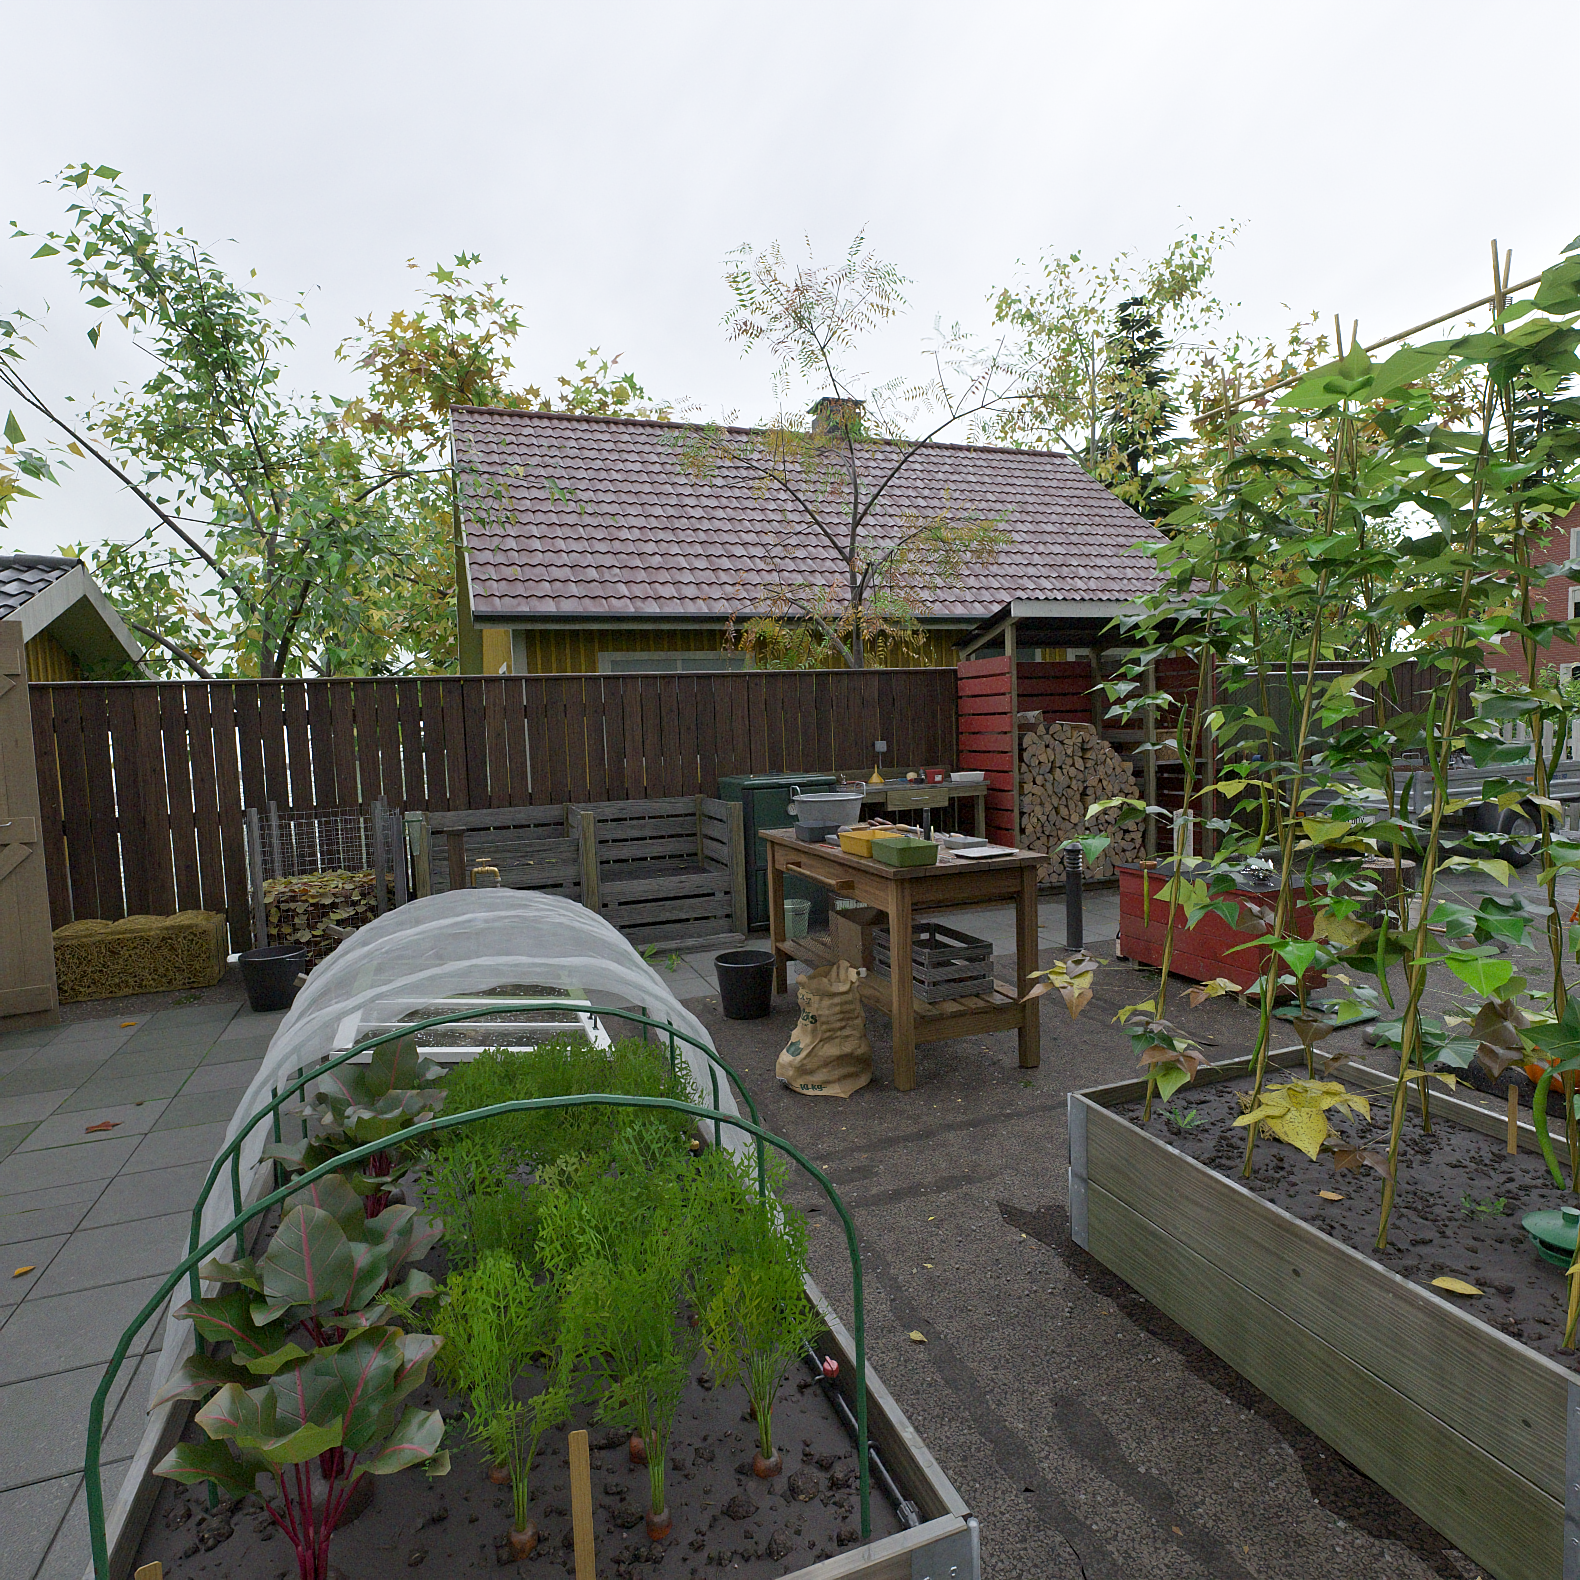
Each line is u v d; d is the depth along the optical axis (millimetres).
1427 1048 3314
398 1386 893
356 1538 951
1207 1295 1959
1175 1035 3877
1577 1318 1422
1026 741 6823
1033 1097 3307
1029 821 6873
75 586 7188
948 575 10454
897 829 4492
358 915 5223
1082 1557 1495
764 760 6894
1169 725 7632
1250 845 2128
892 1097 3345
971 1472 1672
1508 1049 1978
